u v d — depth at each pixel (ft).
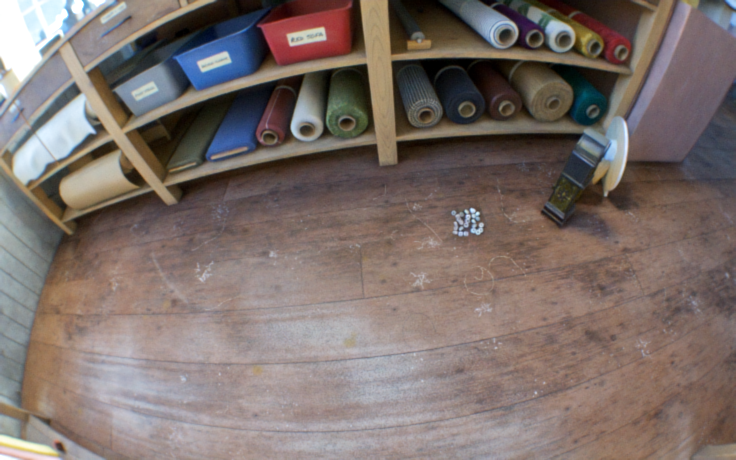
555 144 3.788
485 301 2.558
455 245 2.899
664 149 3.415
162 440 1.764
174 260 2.903
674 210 3.082
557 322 2.401
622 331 2.276
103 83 1.786
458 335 2.398
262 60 2.515
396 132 3.274
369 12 1.974
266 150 3.232
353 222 3.101
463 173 3.458
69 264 2.907
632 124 3.092
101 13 1.115
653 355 2.091
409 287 2.667
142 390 2.017
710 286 2.394
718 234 2.816
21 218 2.167
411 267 2.781
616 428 1.784
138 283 2.725
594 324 2.351
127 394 1.962
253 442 1.883
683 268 2.577
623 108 2.985
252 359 2.297
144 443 1.703
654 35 2.006
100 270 2.836
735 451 0.901
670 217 3.015
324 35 2.197
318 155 3.751
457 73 3.181
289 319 2.515
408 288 2.662
